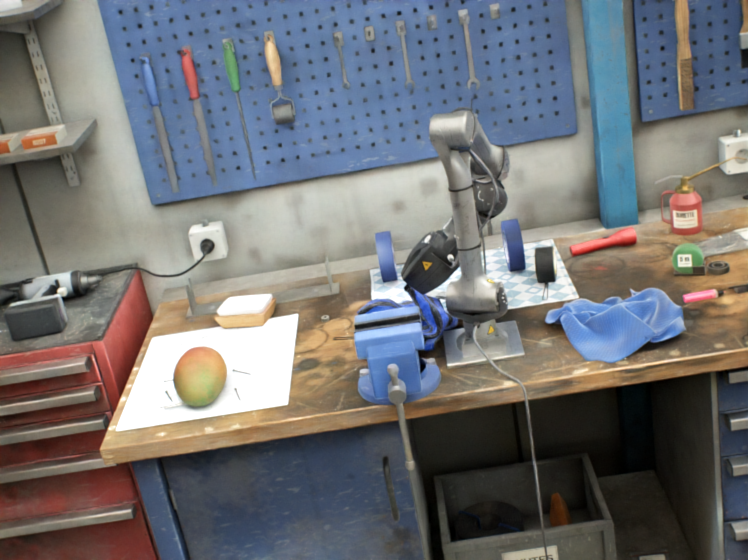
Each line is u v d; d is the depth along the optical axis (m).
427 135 2.618
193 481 2.196
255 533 2.249
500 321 2.285
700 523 2.428
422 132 2.615
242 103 2.581
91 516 2.518
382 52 2.536
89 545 2.587
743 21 2.478
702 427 2.256
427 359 2.131
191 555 2.270
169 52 2.530
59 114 2.602
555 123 2.610
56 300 2.437
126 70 2.546
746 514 2.251
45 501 2.534
